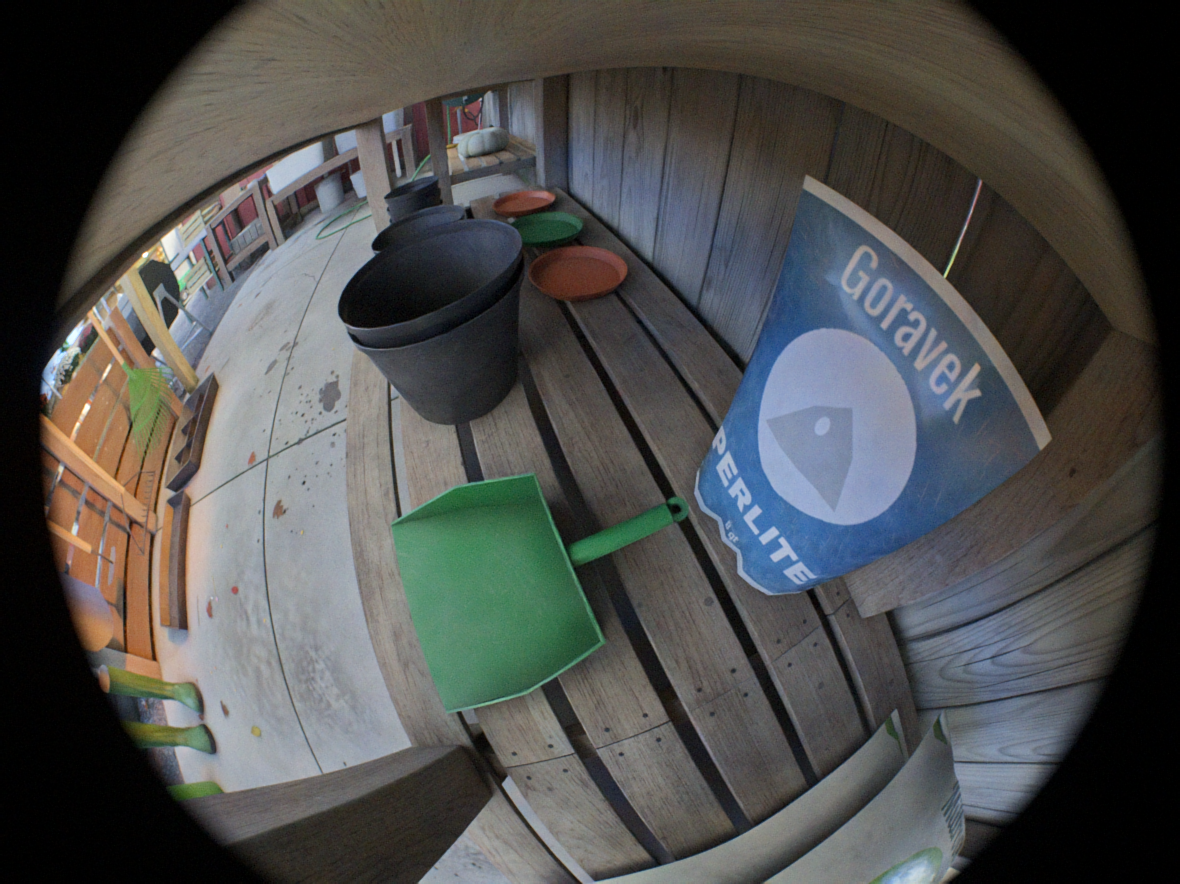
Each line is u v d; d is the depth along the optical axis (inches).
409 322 11.88
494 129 41.21
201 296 71.03
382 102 10.11
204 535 18.55
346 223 63.54
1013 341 5.12
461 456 18.70
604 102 24.62
